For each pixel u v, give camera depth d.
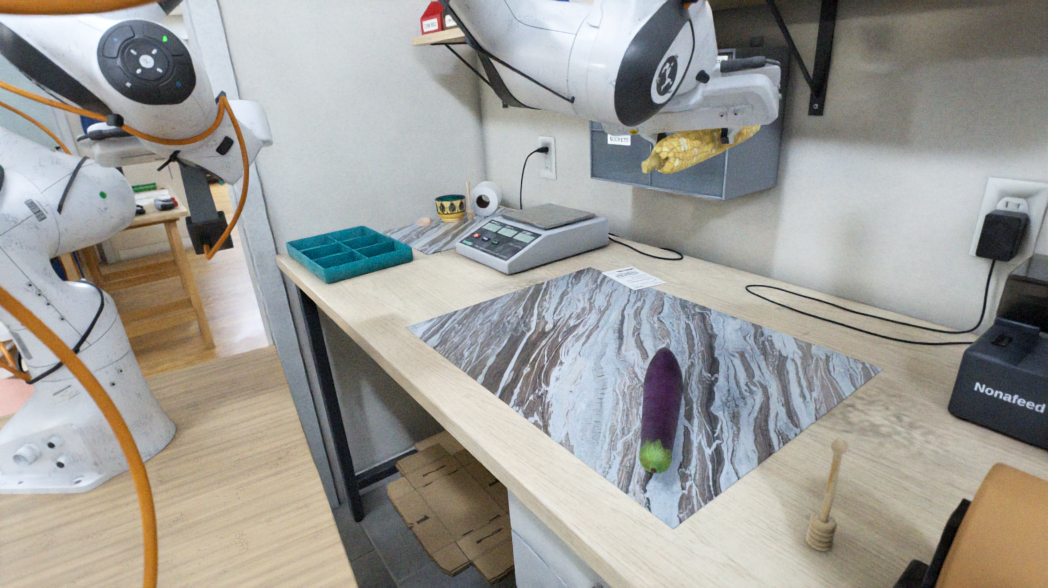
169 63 0.453
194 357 2.879
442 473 1.634
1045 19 0.642
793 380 0.704
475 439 0.635
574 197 1.457
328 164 1.479
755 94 0.566
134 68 0.439
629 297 0.991
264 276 1.450
